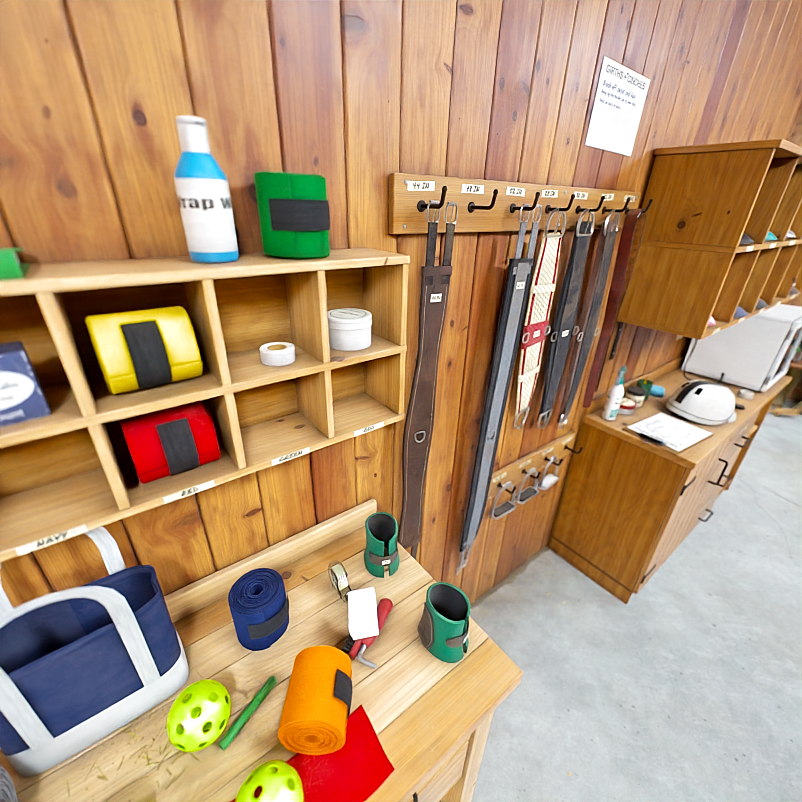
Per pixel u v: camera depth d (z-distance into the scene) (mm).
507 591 1965
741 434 1992
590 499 1922
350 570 1003
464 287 1056
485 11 797
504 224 1028
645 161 1361
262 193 596
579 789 1303
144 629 654
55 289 448
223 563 916
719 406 1737
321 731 630
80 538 706
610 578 1947
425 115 803
